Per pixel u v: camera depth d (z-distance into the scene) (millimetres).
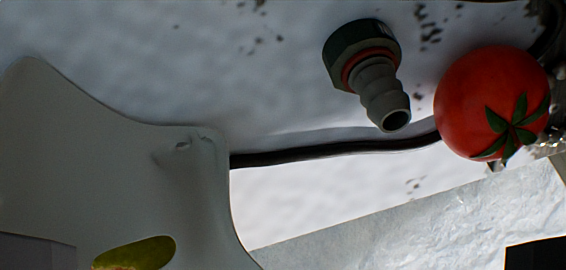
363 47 409
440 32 439
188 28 392
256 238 517
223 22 395
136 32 385
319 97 447
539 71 434
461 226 1097
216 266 422
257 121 447
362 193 515
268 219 507
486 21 442
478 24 442
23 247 112
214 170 435
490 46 441
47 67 381
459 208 1085
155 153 424
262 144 460
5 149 370
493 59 432
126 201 413
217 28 397
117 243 407
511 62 430
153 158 423
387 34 413
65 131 397
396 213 1057
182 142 442
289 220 513
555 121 520
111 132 413
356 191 512
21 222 381
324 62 426
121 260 421
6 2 354
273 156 462
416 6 421
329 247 1047
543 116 443
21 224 381
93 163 409
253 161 458
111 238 407
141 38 388
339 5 407
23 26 365
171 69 406
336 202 514
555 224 1185
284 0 396
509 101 426
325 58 422
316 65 431
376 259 1067
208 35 398
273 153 463
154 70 404
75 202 404
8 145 372
